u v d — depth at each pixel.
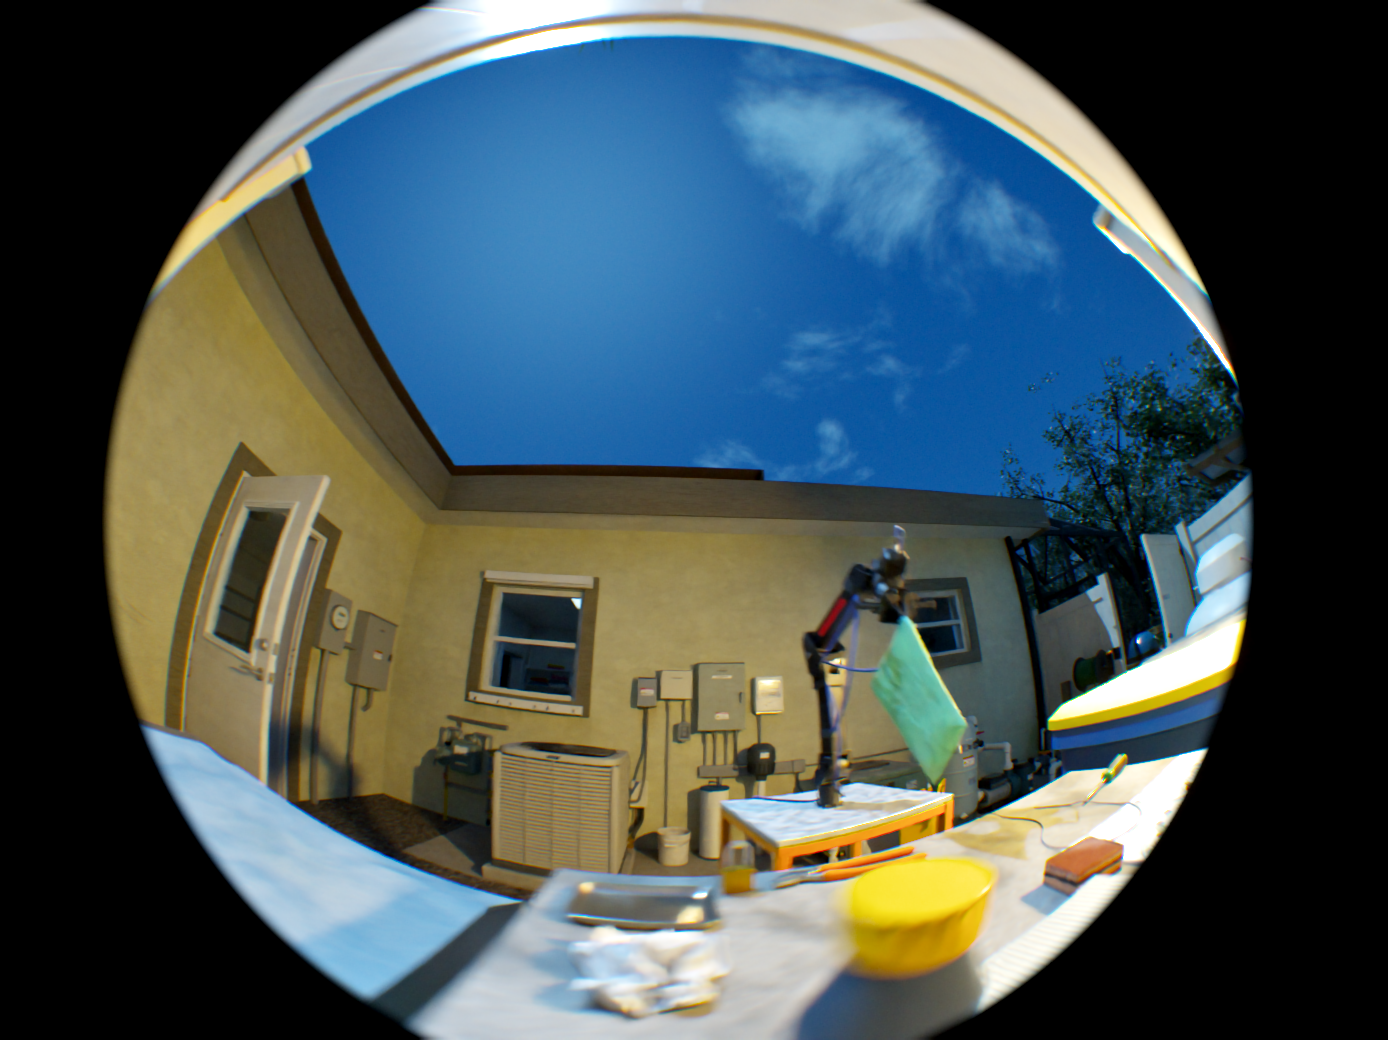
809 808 0.759
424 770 2.614
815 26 0.139
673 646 3.301
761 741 2.901
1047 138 0.156
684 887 0.385
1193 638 0.462
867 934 0.064
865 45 0.156
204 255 0.618
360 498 2.676
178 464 0.862
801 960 0.199
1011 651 3.217
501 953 0.187
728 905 0.343
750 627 3.393
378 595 2.918
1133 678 0.480
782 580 3.604
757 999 0.147
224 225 0.194
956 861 0.084
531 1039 0.080
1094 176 0.155
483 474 3.732
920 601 0.685
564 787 1.870
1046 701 2.818
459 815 2.461
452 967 0.257
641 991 0.149
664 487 3.506
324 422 2.147
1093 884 0.089
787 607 3.483
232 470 1.297
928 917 0.056
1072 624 2.694
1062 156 0.170
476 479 3.504
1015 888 0.188
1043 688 2.917
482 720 2.901
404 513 3.359
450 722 2.860
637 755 2.857
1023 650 3.212
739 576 3.615
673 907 0.338
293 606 1.966
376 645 2.642
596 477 3.538
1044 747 2.400
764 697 3.019
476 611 3.361
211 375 1.007
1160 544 1.358
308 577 2.082
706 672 3.081
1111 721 0.459
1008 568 3.688
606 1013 0.128
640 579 3.576
